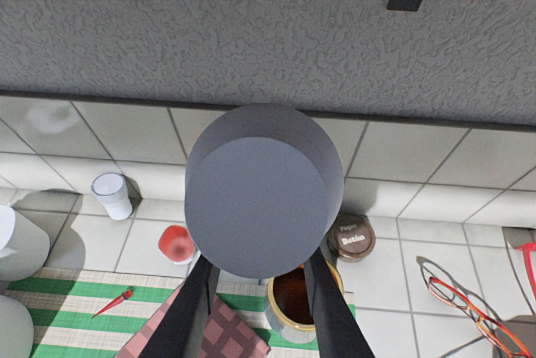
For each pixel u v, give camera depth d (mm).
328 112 322
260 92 312
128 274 439
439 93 295
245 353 376
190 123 343
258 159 80
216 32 260
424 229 488
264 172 80
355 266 453
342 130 333
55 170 455
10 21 267
